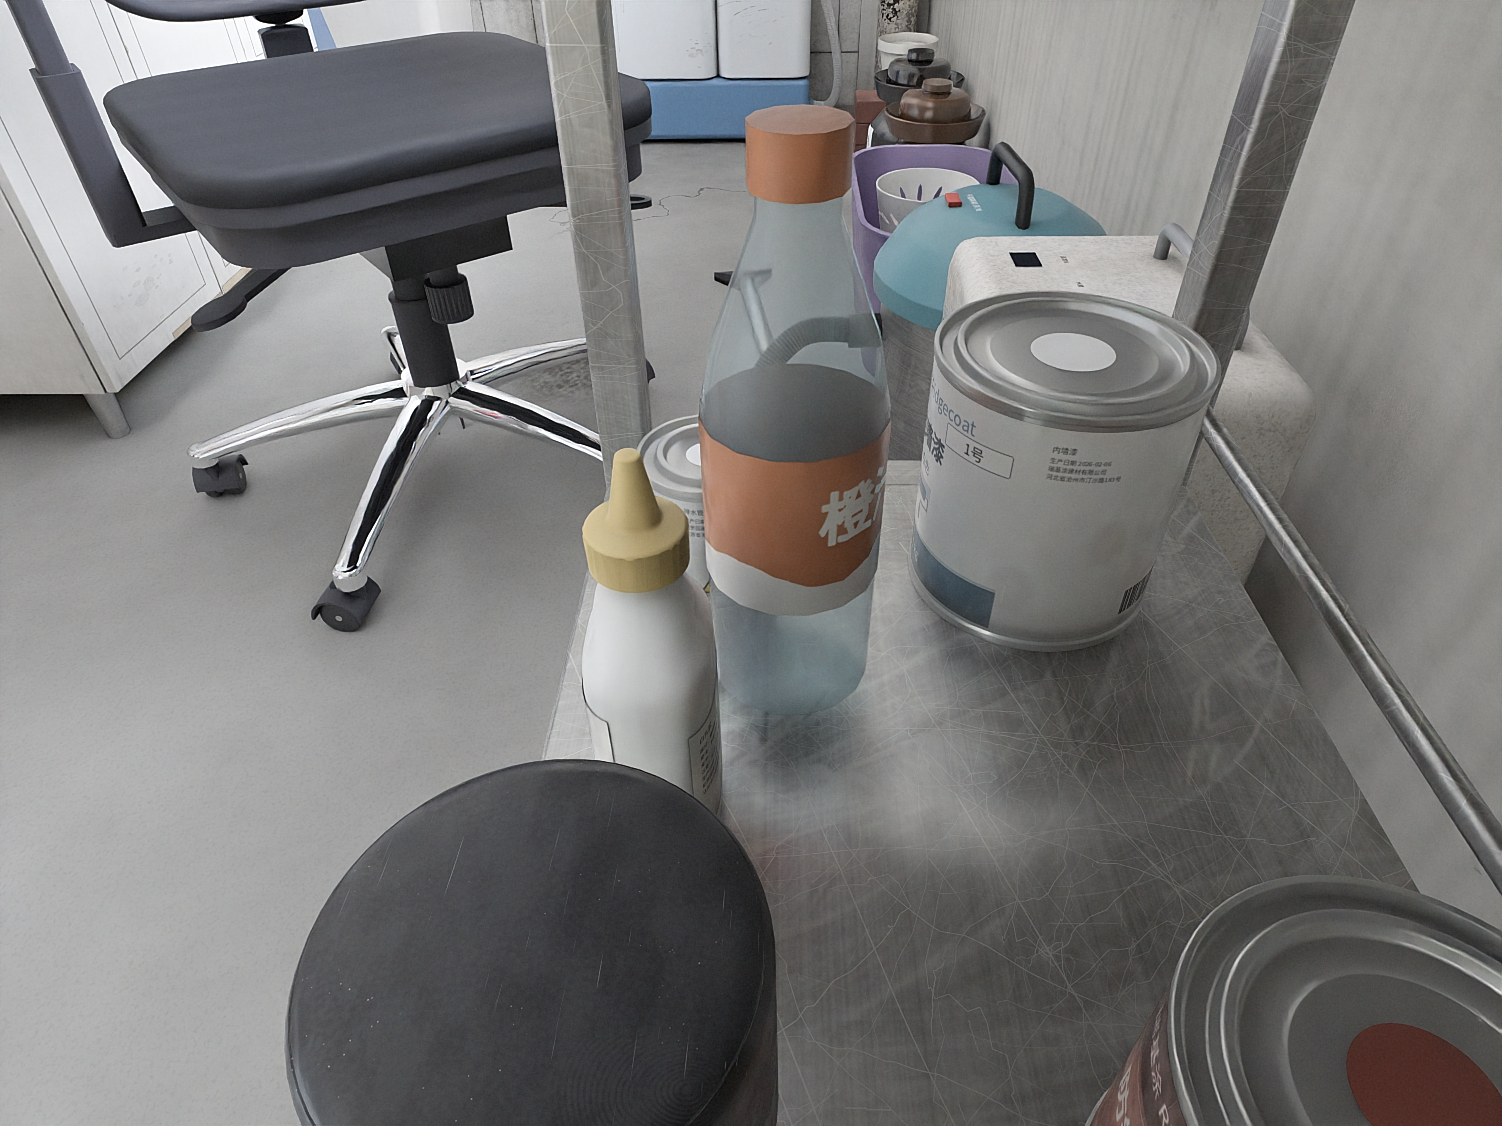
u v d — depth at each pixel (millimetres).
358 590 1109
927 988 289
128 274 1416
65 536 1292
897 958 296
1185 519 468
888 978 291
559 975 111
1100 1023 280
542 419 1253
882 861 323
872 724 370
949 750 359
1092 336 378
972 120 1889
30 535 1295
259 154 844
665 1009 108
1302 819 333
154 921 849
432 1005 109
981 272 763
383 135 884
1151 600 423
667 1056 104
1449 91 622
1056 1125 259
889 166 1751
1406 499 664
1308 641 785
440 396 1273
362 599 1121
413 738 1008
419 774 971
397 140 868
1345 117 736
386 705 1045
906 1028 279
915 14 2677
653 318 1793
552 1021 107
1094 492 346
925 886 315
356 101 1005
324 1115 101
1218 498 649
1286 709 373
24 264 1267
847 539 315
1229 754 356
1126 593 389
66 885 878
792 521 304
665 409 1531
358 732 1016
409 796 950
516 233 2144
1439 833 629
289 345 1727
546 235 2132
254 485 1380
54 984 805
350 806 942
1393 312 678
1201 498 650
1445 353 625
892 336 1156
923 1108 263
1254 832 329
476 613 1159
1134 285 732
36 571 1235
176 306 1530
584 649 279
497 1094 101
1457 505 614
